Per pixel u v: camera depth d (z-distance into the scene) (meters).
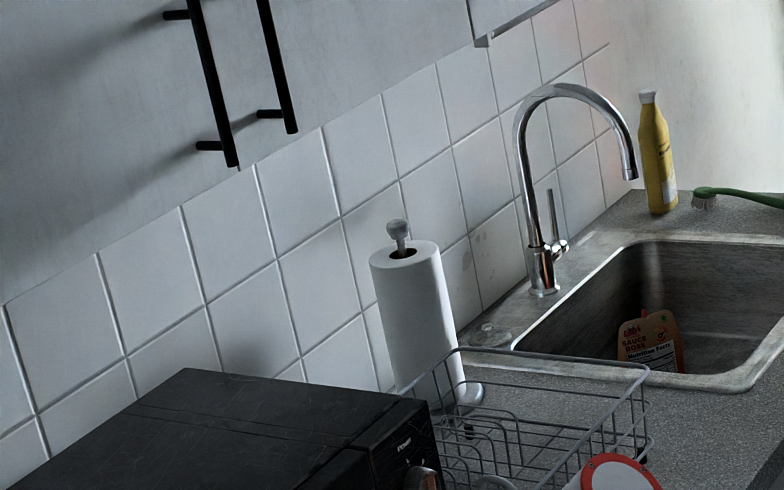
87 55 1.306
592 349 2.505
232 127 1.462
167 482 1.525
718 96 3.186
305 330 2.086
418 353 2.102
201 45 1.363
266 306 2.016
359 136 2.166
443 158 2.343
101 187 1.327
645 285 2.625
